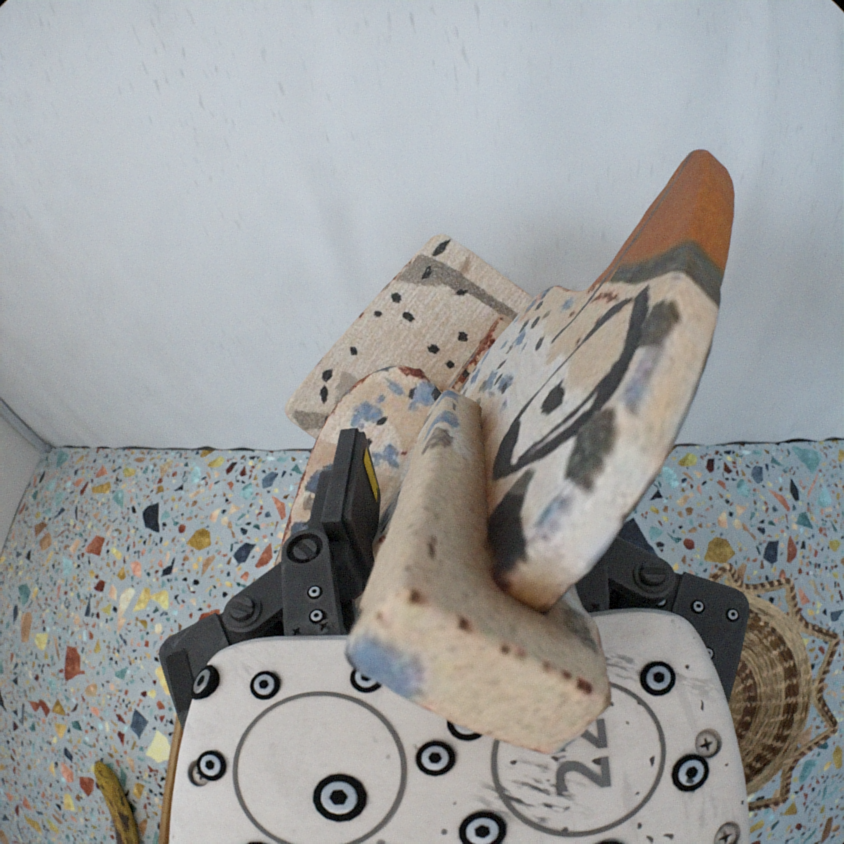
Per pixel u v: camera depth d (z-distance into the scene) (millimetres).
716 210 55
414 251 374
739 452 536
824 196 230
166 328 477
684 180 67
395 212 342
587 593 80
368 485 132
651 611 68
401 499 65
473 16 199
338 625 82
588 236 340
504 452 72
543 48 212
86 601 563
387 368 176
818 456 495
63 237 355
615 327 59
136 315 464
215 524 620
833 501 447
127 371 555
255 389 566
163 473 700
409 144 291
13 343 509
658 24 172
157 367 542
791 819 210
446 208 339
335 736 55
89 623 538
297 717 59
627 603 88
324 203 338
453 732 54
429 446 73
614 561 91
